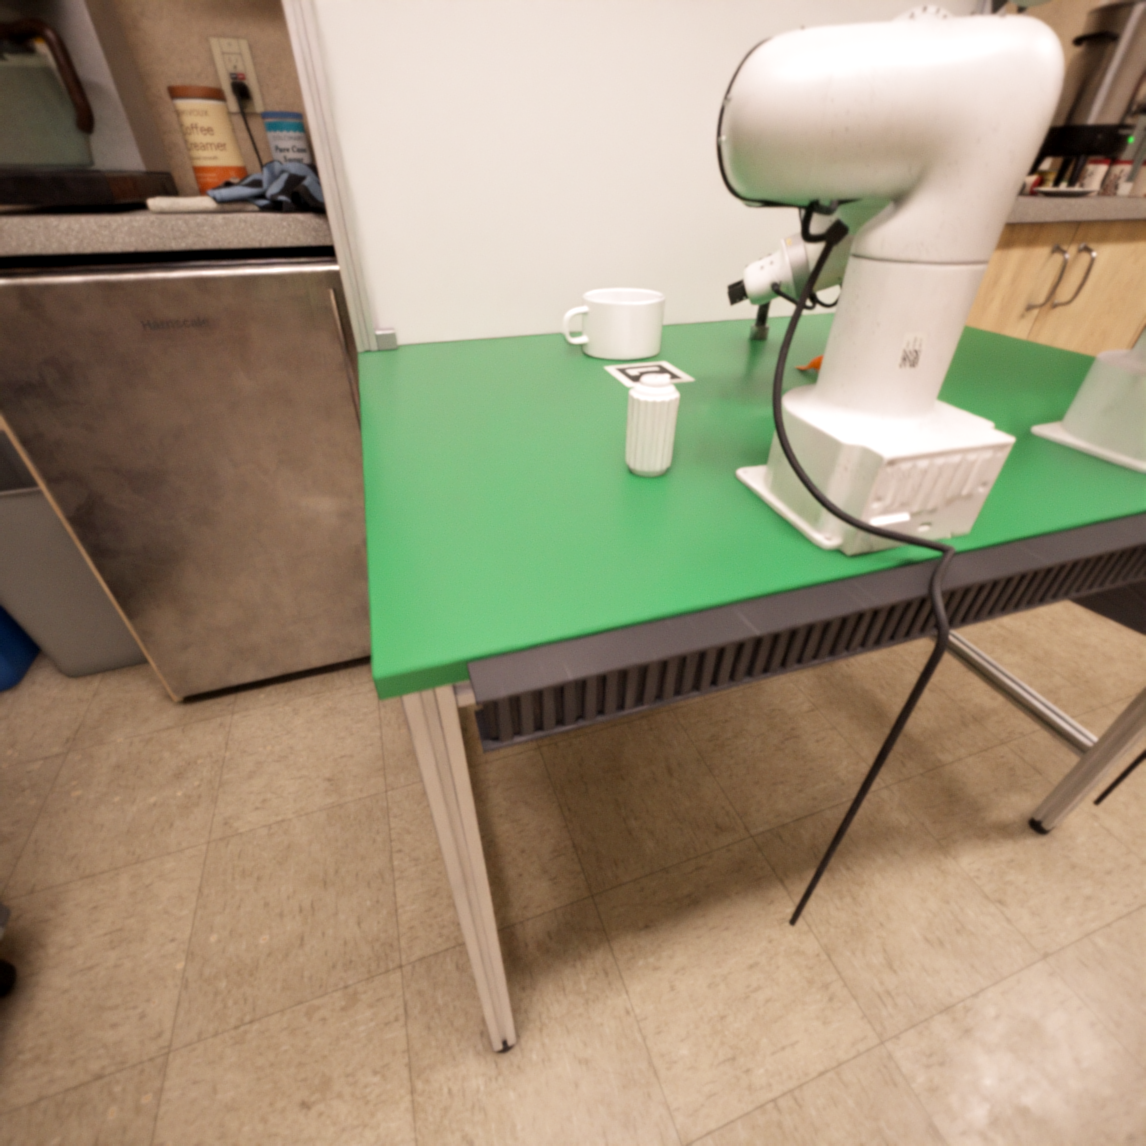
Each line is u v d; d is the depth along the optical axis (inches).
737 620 13.17
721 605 13.67
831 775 42.56
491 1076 28.35
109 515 37.09
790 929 33.87
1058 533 16.36
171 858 37.44
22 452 34.87
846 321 14.52
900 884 36.01
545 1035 29.70
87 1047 29.31
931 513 15.08
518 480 18.99
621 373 29.23
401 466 19.91
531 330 36.18
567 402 25.53
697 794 41.27
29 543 42.87
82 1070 28.56
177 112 38.17
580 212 33.22
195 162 39.57
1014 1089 27.93
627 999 31.00
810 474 15.54
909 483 14.17
